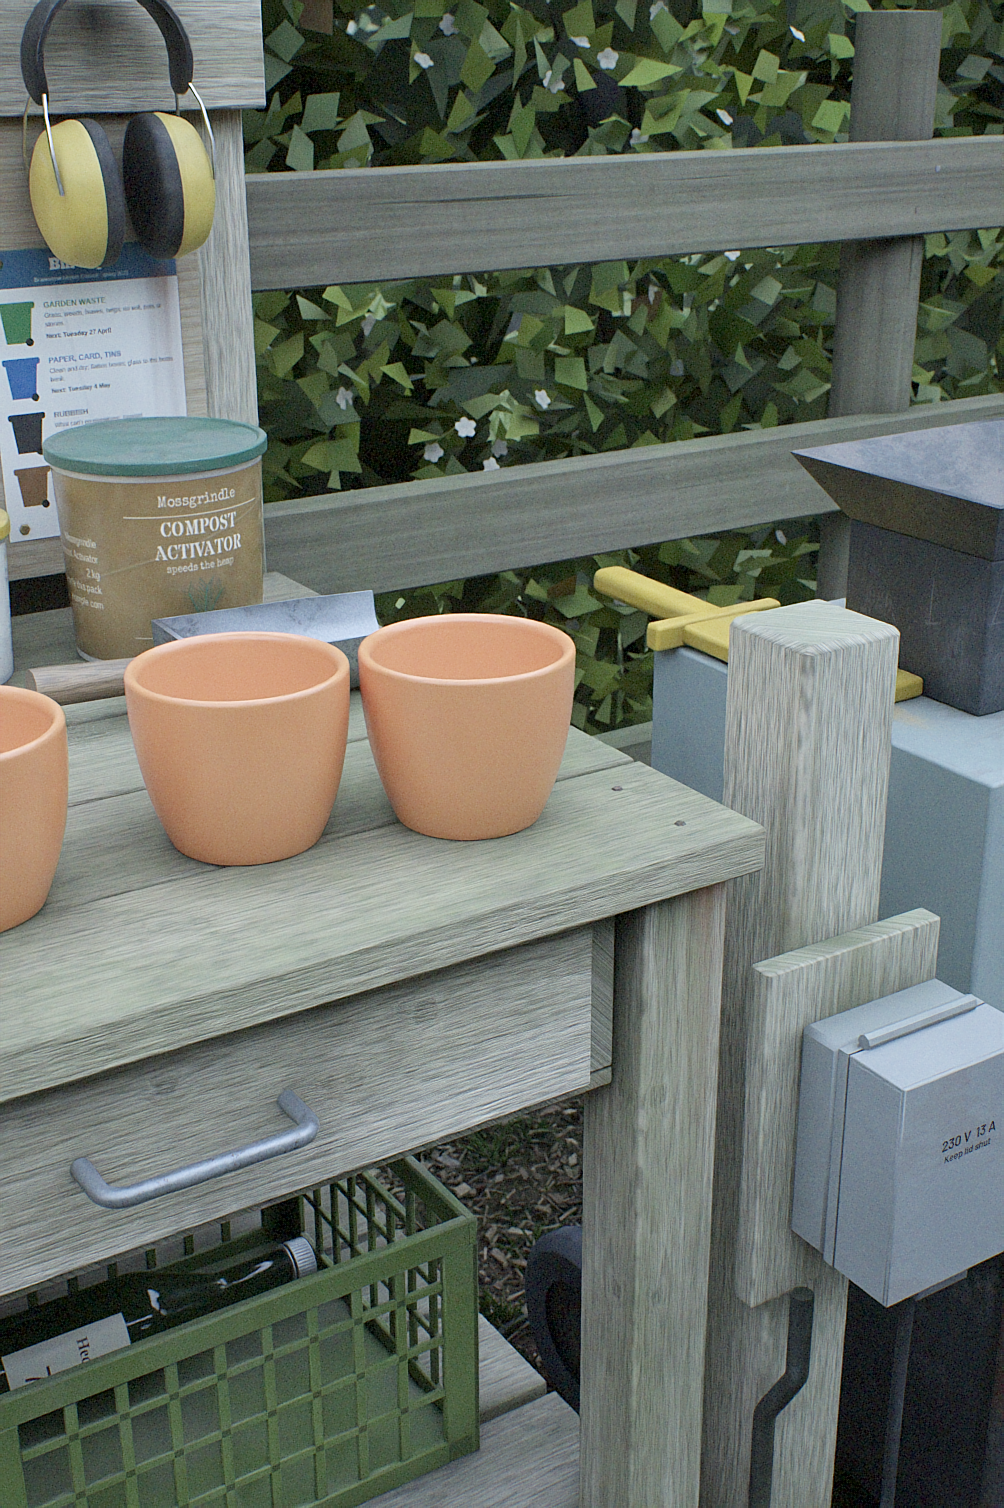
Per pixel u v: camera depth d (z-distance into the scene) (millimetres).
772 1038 1093
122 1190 856
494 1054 1005
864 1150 1075
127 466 1211
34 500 1371
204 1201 929
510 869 979
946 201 1858
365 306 1873
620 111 2663
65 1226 888
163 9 1252
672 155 1665
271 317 1831
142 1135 896
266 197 1465
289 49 1792
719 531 1835
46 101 1237
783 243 1762
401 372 1893
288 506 1580
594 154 2010
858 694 1067
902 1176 1056
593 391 2082
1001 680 1354
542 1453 1311
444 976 969
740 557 2264
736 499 1832
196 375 1410
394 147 1938
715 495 1816
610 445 2054
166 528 1234
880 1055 1068
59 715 915
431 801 996
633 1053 1068
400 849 1003
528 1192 2176
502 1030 1003
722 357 2856
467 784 985
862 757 1086
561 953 1009
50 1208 880
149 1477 1283
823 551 2021
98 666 1157
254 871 978
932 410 1950
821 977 1100
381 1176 2195
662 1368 1159
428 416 1975
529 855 995
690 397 2392
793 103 2167
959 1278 1134
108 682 1157
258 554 1301
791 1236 1162
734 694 1101
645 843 1008
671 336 2243
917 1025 1089
